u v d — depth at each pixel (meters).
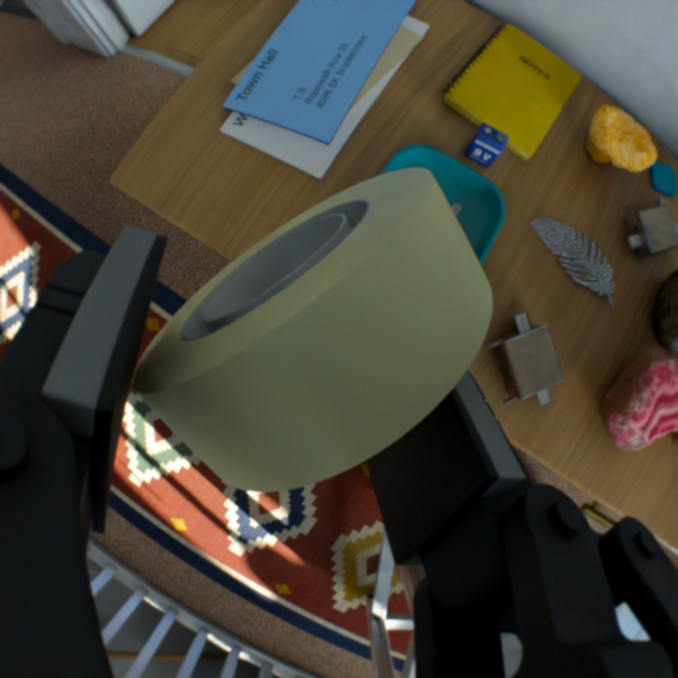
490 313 0.058
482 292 0.058
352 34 0.365
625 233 0.377
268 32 0.376
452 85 0.364
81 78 1.177
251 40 0.376
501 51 0.366
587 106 0.378
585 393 0.375
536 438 0.375
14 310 1.165
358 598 1.164
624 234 0.377
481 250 0.358
